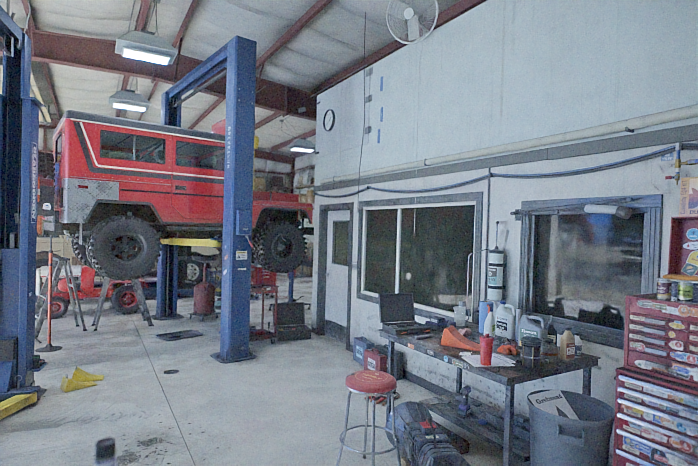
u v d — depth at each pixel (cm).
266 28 724.3
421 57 499.9
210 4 673.3
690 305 222.3
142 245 570.9
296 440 358.2
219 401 433.4
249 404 428.2
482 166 416.5
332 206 675.2
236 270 565.6
